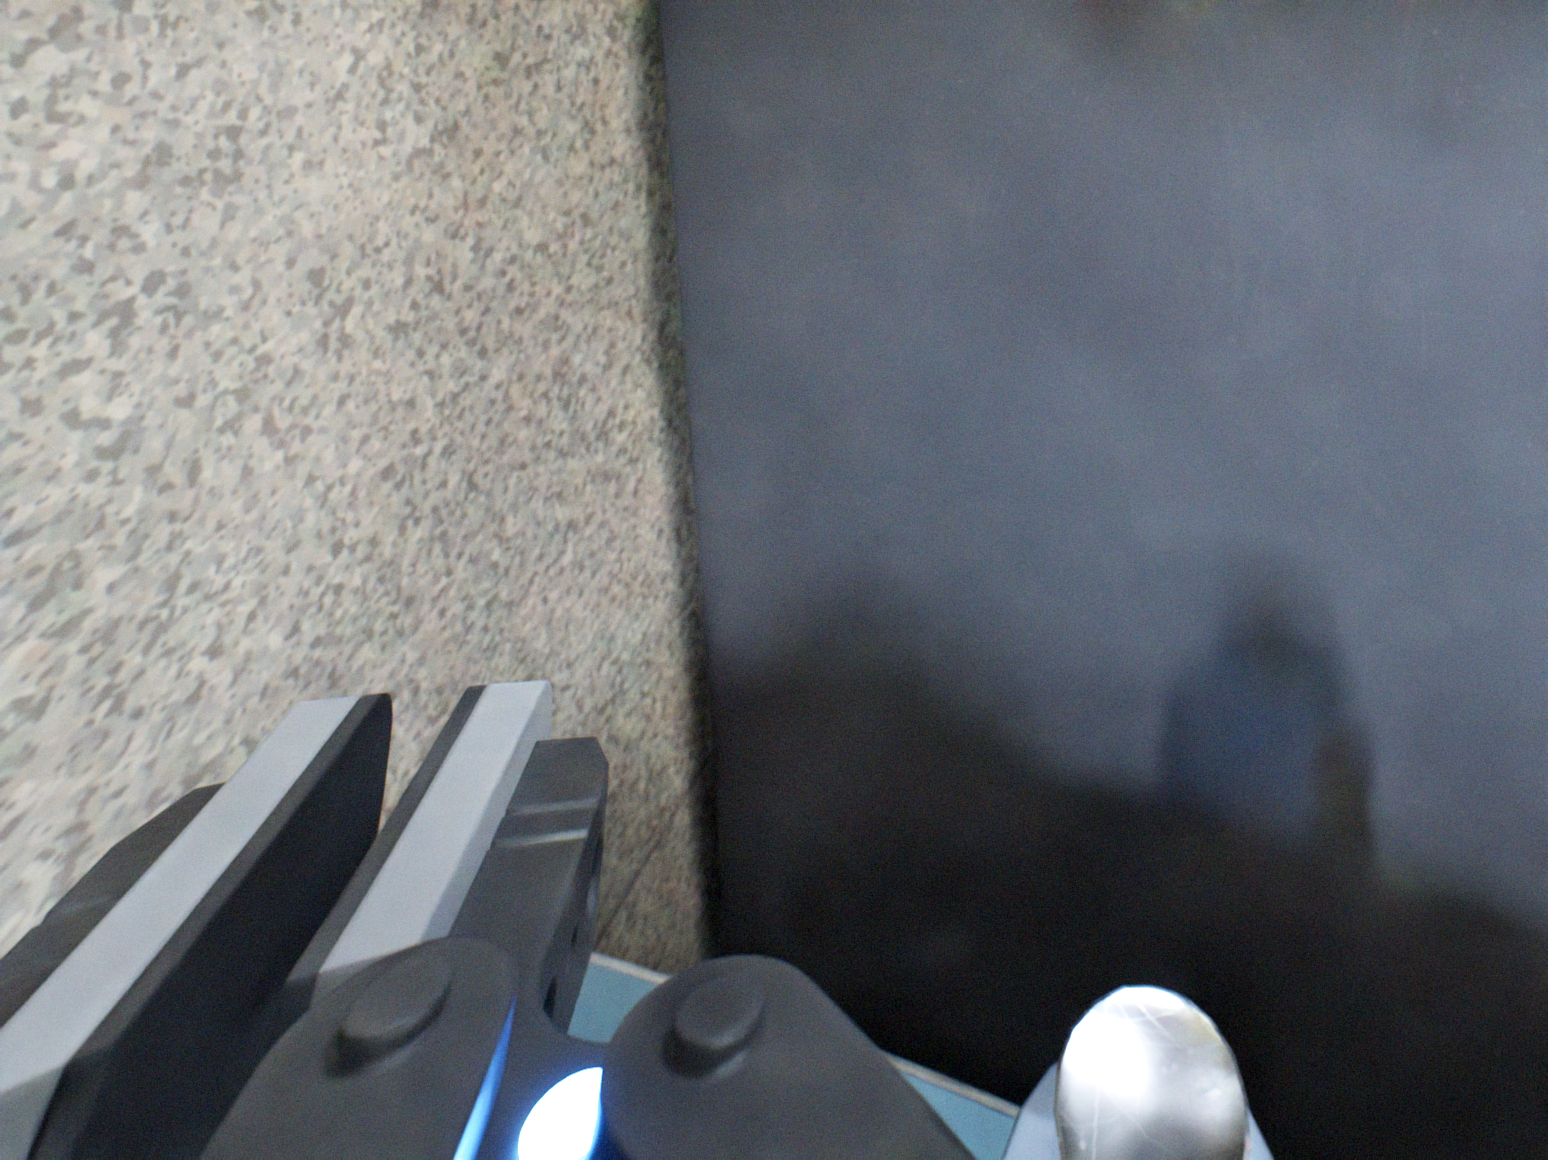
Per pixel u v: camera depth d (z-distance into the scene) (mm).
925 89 438
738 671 559
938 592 512
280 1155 75
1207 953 537
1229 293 432
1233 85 407
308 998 86
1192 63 408
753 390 504
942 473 492
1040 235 445
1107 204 434
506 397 432
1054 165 434
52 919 102
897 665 532
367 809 117
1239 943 530
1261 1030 542
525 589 457
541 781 111
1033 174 438
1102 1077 279
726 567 540
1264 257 424
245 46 316
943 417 483
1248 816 507
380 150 363
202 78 306
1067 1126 270
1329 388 434
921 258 462
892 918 585
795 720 560
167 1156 96
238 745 349
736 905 612
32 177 273
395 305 377
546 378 452
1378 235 410
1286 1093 548
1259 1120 557
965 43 428
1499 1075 512
